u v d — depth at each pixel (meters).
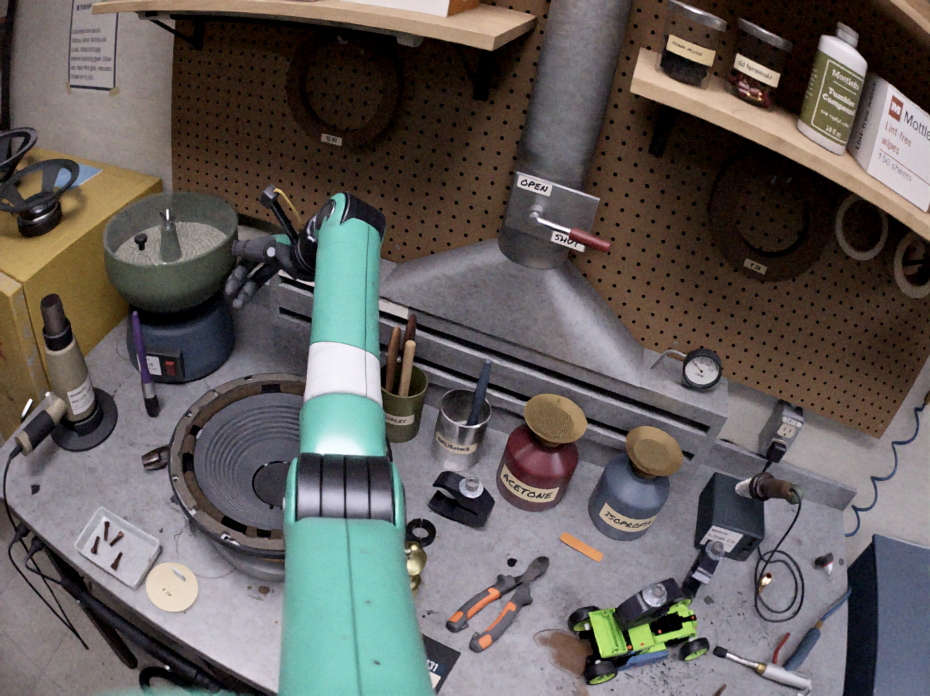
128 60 1.064
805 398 0.969
